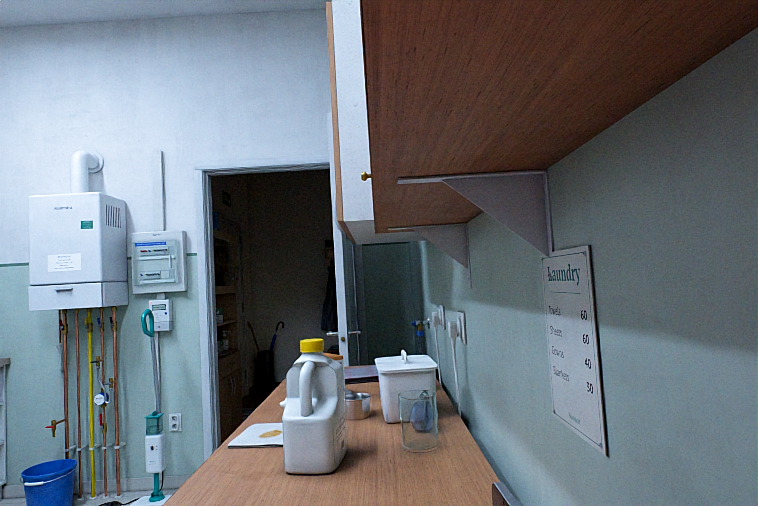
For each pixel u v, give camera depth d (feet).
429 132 1.426
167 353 10.692
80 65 11.094
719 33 0.916
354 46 4.489
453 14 0.797
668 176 1.197
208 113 11.017
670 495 1.267
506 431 2.960
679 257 1.172
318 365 3.227
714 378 1.073
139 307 10.755
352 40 4.492
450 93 1.135
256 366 20.854
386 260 10.802
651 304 1.304
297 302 21.014
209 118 11.010
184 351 10.694
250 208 21.268
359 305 10.705
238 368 14.506
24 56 11.110
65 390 10.348
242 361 19.110
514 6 0.783
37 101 11.046
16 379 10.668
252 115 11.012
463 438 3.545
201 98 11.039
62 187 10.924
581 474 1.845
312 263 21.114
